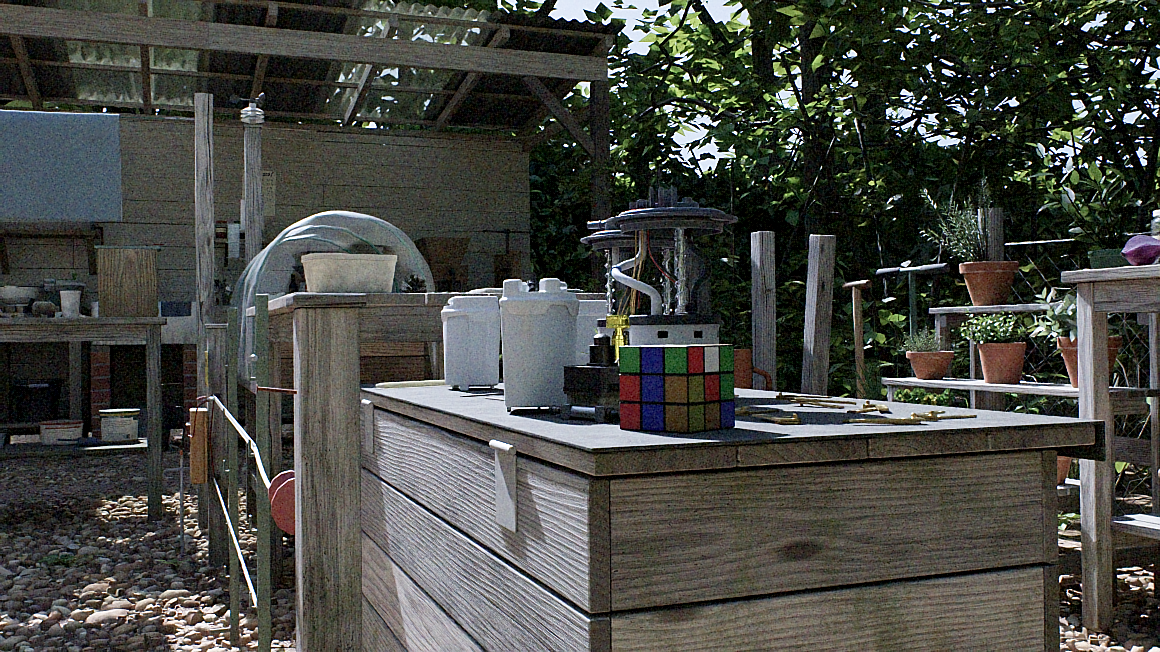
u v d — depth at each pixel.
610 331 1.451
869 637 0.876
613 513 0.795
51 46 5.935
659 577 0.808
